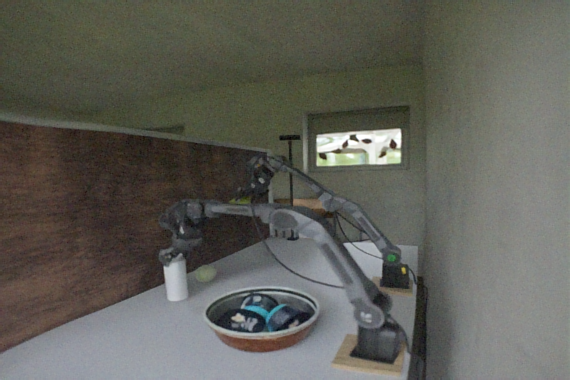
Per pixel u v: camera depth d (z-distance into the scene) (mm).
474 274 685
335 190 3407
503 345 415
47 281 740
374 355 614
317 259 1437
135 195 1028
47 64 2566
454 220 1069
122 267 980
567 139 269
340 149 3545
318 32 2280
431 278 2014
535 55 342
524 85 361
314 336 750
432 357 1350
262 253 1569
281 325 660
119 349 667
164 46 2413
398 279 1031
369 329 610
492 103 521
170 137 1142
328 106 3329
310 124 3590
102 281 907
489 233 571
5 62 2619
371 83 3142
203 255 1361
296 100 3449
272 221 687
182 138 1201
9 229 663
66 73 2787
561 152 277
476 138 695
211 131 3892
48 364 614
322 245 649
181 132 4257
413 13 1894
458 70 861
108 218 934
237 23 2087
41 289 725
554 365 310
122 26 1965
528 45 363
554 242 286
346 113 3396
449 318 1011
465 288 782
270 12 1934
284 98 3496
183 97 3986
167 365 615
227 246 1531
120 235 975
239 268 1324
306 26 2171
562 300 277
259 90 3594
